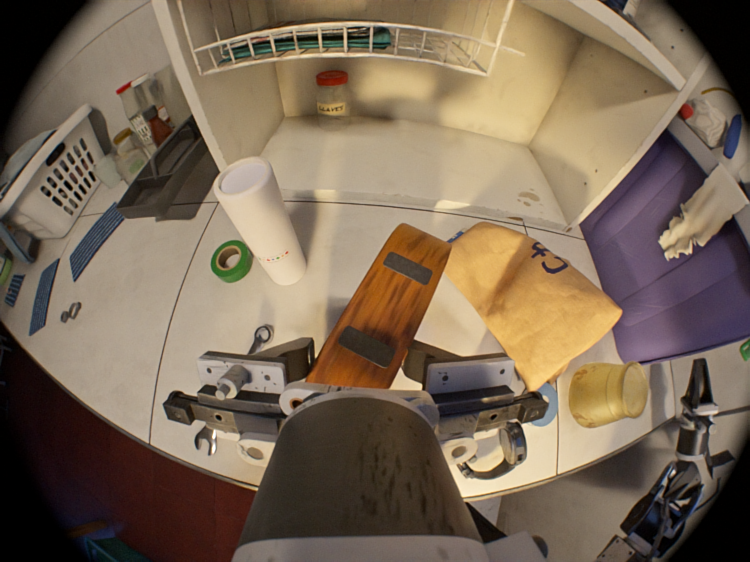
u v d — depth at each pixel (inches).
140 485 26.06
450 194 13.54
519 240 10.99
